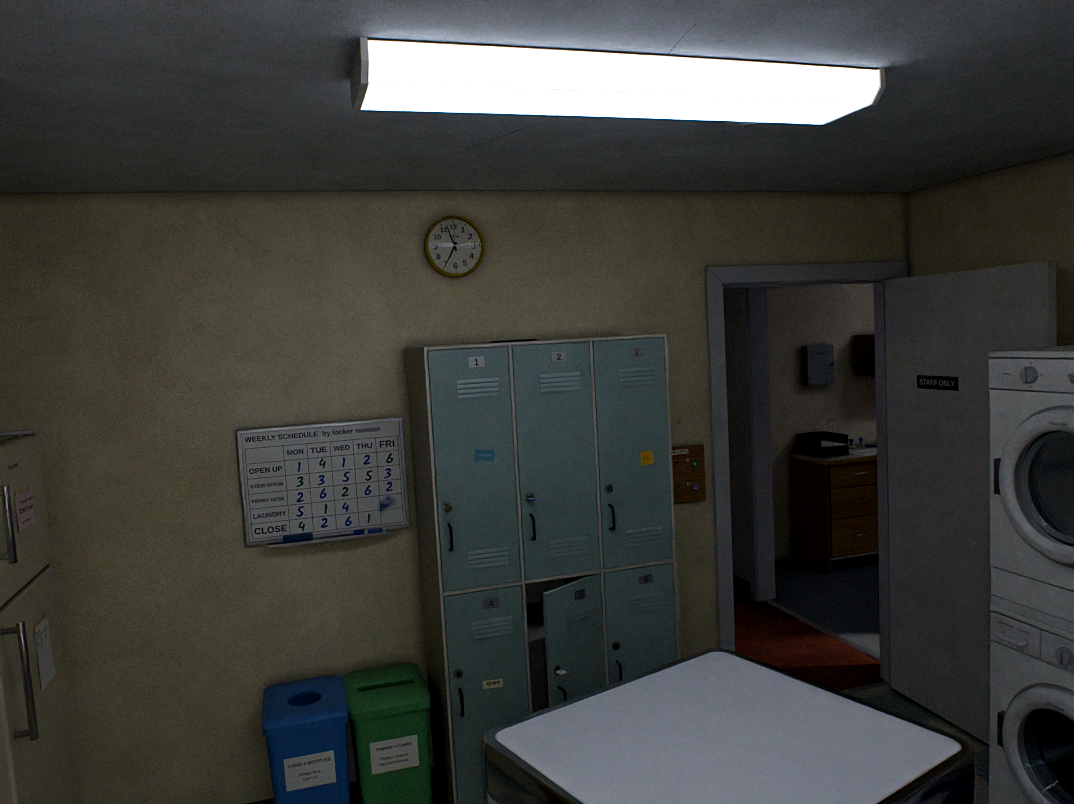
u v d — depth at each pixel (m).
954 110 2.322
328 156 2.498
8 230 2.750
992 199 3.376
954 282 3.405
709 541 3.641
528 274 3.315
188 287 2.935
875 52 1.782
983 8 1.545
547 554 2.931
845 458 5.873
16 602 2.334
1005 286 3.149
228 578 3.036
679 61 1.741
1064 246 3.075
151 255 2.891
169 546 2.967
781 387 6.215
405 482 3.199
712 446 3.612
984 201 3.416
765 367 5.302
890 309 3.804
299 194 3.030
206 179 2.719
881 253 3.827
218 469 3.003
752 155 2.823
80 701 2.906
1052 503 2.683
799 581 5.760
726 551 3.651
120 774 2.961
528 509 2.899
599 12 1.486
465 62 1.604
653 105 1.861
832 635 4.724
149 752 2.987
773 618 5.064
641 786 1.497
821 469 5.899
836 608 5.173
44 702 2.498
